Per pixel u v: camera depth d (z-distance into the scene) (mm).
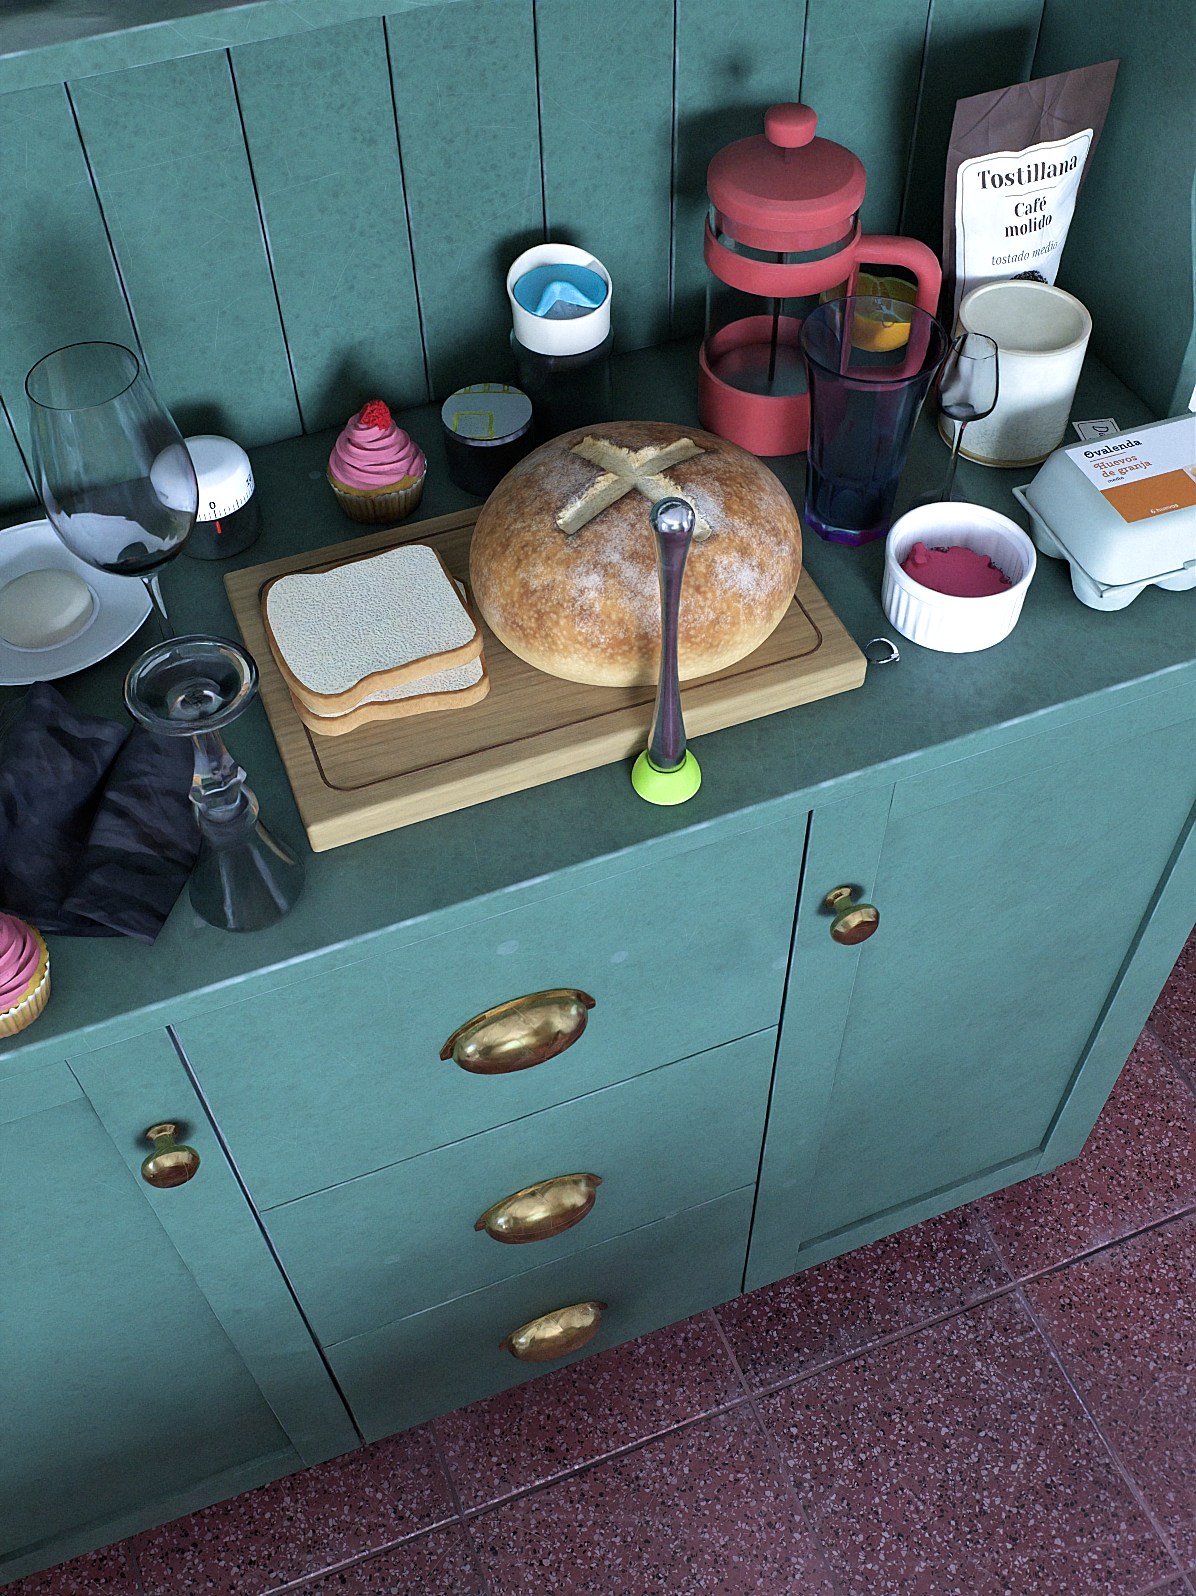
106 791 853
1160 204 1011
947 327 1079
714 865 925
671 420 1093
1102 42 1013
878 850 984
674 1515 1462
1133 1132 1699
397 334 1058
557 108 979
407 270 1025
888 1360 1550
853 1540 1444
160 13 686
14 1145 880
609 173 1027
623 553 856
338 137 939
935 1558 1432
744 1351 1559
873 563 997
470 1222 1163
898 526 950
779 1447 1499
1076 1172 1671
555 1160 1139
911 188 1129
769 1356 1555
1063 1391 1525
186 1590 1428
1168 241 1015
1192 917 1255
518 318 998
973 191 998
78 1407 1167
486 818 874
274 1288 1122
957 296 1056
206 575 1004
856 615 968
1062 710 921
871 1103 1306
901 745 901
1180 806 1118
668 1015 1040
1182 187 986
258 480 1062
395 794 855
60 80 682
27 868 835
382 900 840
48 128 869
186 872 846
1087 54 1032
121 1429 1226
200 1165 957
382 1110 991
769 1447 1500
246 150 924
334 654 887
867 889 1016
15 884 827
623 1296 1400
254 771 899
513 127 977
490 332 1085
